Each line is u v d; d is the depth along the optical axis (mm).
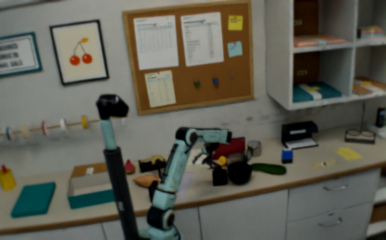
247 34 1708
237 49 1728
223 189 1540
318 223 1709
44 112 1672
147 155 1877
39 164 1774
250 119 1913
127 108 943
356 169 1585
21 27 1495
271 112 1922
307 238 1738
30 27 1504
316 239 1757
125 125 1784
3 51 1503
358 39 1611
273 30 1622
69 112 1698
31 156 1748
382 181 1812
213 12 1634
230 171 1602
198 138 1156
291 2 1396
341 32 1604
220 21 1656
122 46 1625
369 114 2069
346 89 1644
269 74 1773
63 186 1662
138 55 1644
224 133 1262
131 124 1789
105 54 1616
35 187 1614
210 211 1510
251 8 1655
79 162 1815
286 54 1519
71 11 1516
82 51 1581
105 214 1426
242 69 1776
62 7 1501
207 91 1786
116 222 1439
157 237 1044
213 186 1570
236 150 1785
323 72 1847
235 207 1529
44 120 1688
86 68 1615
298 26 1707
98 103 871
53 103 1664
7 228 1353
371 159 1648
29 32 1498
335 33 1659
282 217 1612
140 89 1713
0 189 1661
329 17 1687
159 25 1608
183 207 1467
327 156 1726
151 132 1828
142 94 1725
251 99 1866
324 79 1848
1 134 1570
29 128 1598
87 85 1664
